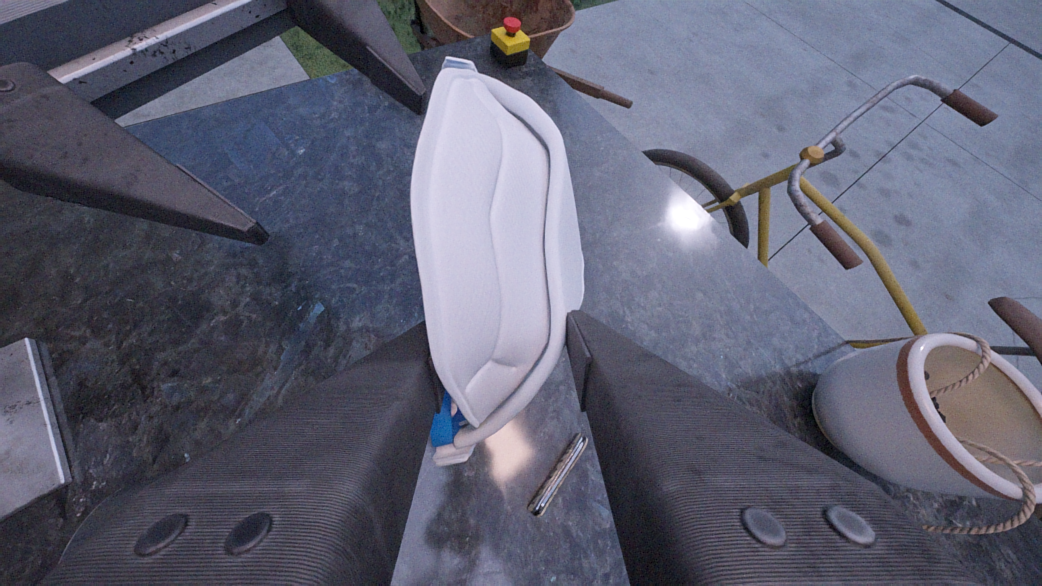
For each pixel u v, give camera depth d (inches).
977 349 16.49
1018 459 15.77
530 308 3.96
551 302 4.19
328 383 2.63
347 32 5.66
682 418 2.21
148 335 17.18
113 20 4.43
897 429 15.55
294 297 19.11
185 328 17.57
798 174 28.19
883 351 17.37
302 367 17.58
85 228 19.08
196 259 19.24
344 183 23.01
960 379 17.98
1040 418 15.67
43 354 16.16
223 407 16.29
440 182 2.83
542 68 32.09
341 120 25.47
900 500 19.13
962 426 18.10
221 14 5.20
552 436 17.90
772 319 23.29
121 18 4.48
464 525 15.65
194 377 16.66
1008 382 16.50
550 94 30.54
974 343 16.51
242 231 4.37
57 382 15.76
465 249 2.98
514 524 15.95
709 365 21.06
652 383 2.60
